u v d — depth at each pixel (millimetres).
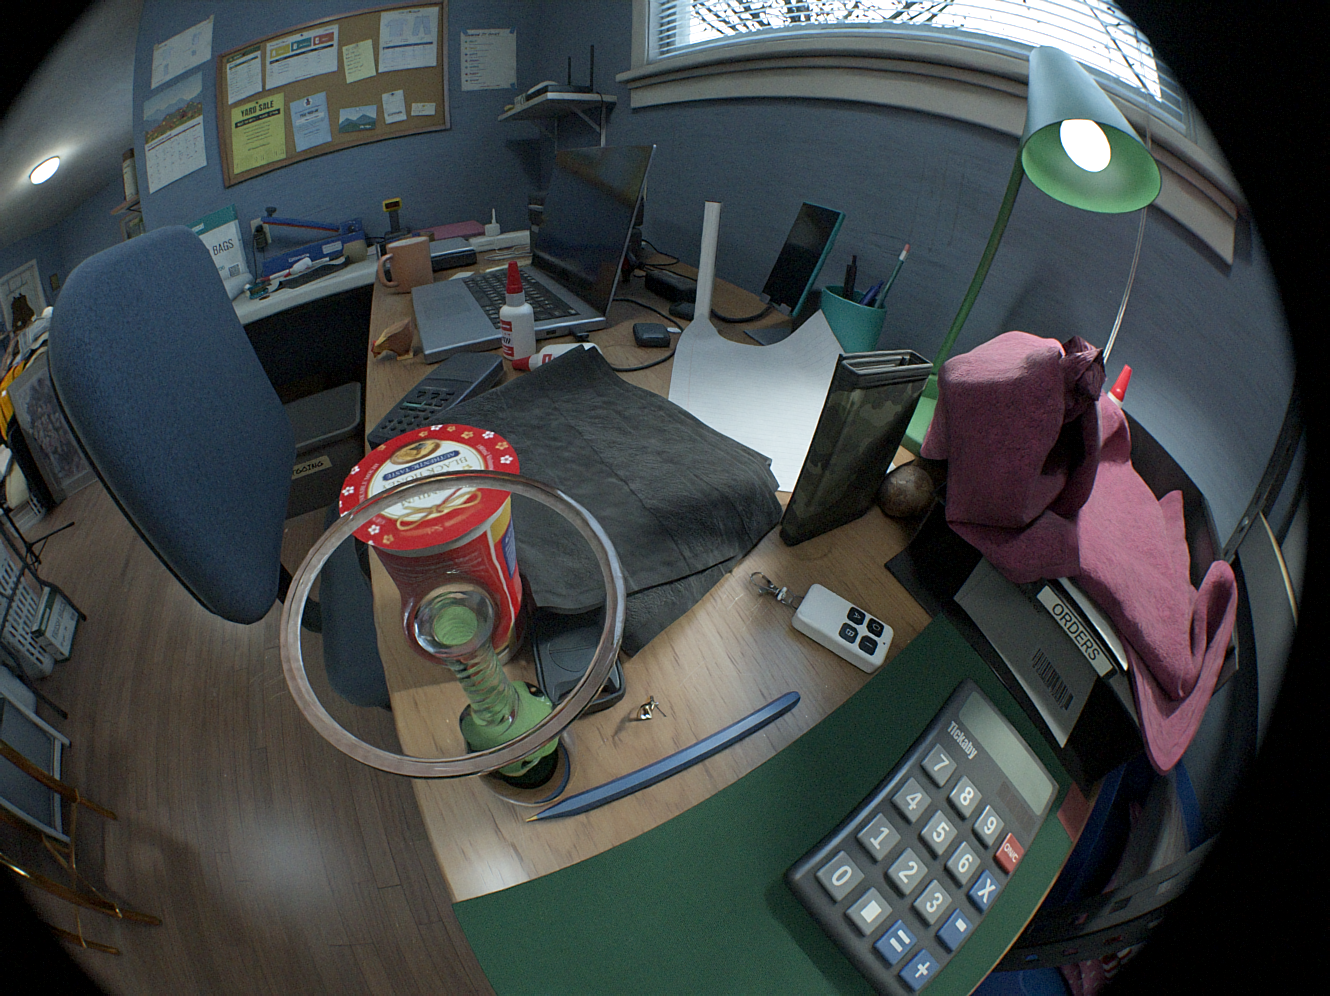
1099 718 134
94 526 1173
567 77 1020
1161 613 93
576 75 971
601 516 248
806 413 398
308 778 698
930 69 241
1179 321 114
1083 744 127
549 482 270
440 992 389
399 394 420
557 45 981
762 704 196
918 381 213
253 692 826
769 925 104
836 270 562
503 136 1314
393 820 668
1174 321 121
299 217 1163
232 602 311
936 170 338
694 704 198
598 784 169
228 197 949
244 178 932
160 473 236
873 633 207
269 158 940
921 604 233
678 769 169
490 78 1122
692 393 418
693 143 716
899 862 104
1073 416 123
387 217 1340
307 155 1013
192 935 263
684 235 869
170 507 245
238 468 383
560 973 92
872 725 166
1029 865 82
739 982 85
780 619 234
